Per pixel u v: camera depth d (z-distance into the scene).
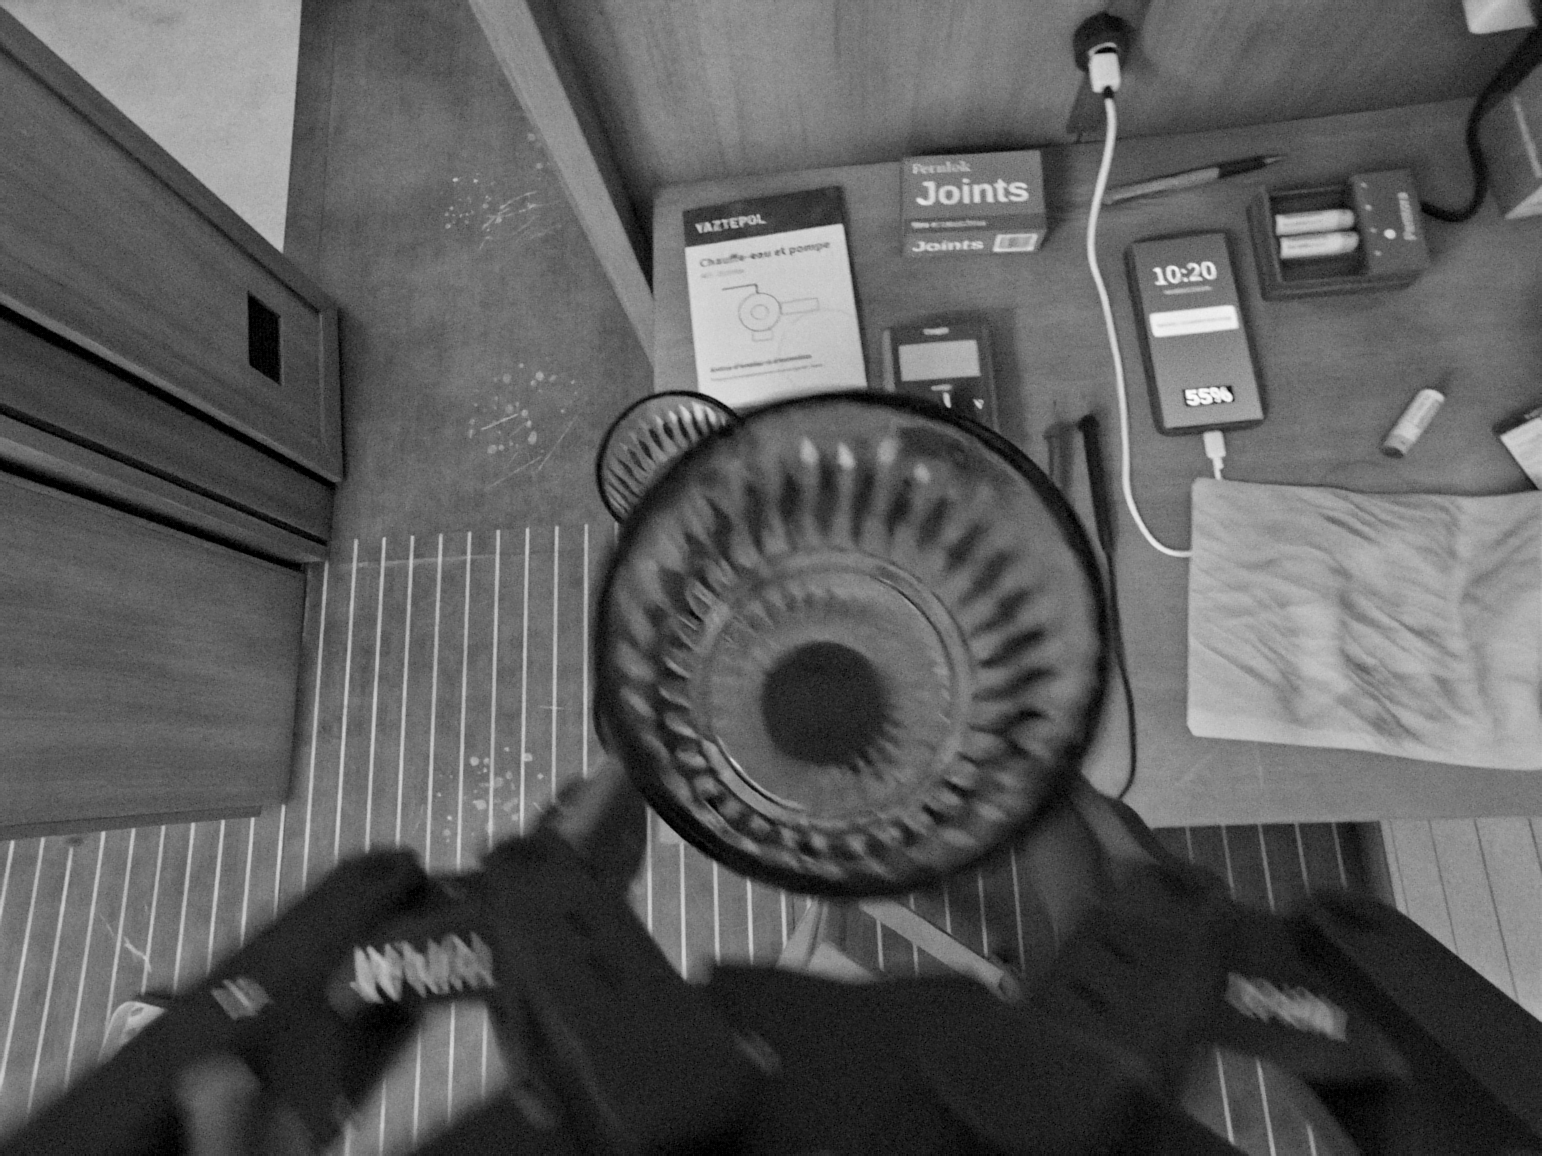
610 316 1.658
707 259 0.643
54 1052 1.477
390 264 1.733
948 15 0.527
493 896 0.105
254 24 1.877
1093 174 0.634
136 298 1.192
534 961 0.083
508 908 0.094
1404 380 0.579
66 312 1.064
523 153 1.755
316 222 1.771
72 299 1.076
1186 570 0.568
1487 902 1.083
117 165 1.202
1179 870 0.109
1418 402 0.563
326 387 1.618
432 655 1.554
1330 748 0.537
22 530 1.065
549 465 1.607
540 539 1.579
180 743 1.289
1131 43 0.549
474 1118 0.072
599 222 0.642
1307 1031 0.101
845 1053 0.079
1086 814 0.131
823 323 0.623
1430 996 0.087
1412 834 1.213
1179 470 0.582
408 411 1.660
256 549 1.502
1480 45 0.573
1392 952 0.094
